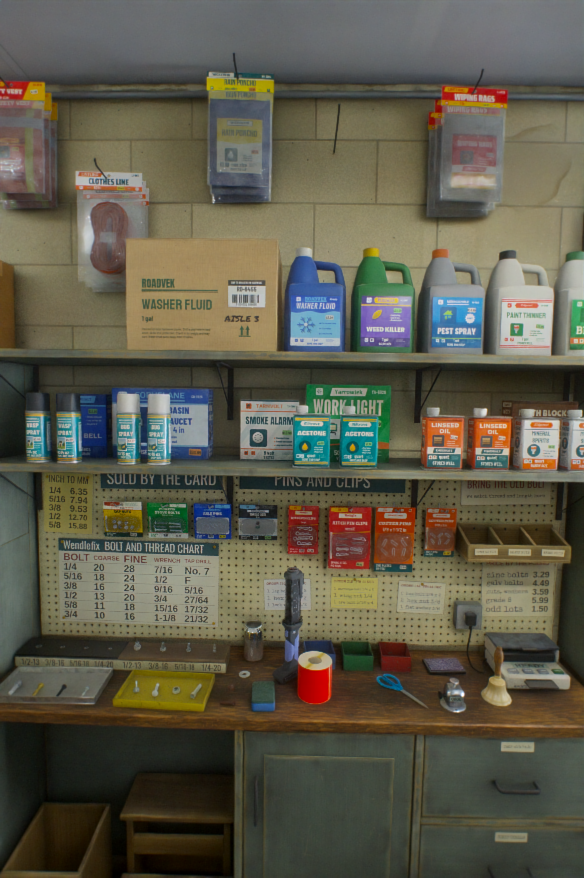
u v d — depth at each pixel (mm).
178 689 1382
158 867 1667
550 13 1207
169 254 1263
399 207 1541
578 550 1528
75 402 1352
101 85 1516
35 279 1585
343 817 1306
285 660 1477
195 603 1634
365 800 1300
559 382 1574
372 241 1552
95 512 1618
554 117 1509
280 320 1462
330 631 1638
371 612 1625
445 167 1397
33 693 1351
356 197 1542
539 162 1521
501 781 1292
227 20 1253
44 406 1355
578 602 1522
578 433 1311
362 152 1530
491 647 1527
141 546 1622
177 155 1543
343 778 1296
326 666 1358
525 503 1582
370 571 1614
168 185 1551
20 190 1437
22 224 1571
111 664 1496
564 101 1504
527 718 1296
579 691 1419
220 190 1472
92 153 1548
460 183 1393
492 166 1393
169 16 1241
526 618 1615
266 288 1263
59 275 1582
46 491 1614
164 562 1625
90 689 1391
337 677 1481
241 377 1596
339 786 1299
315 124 1526
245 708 1325
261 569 1622
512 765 1287
